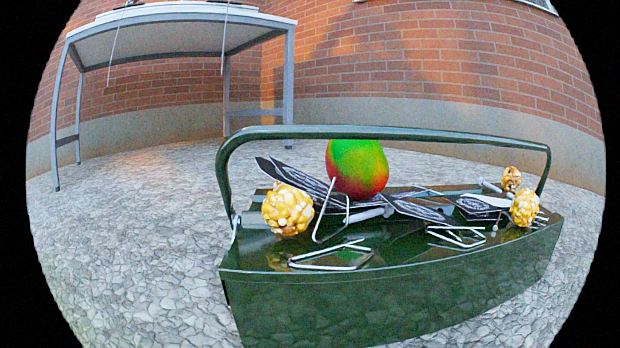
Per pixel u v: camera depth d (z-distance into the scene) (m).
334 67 1.734
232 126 2.247
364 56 1.547
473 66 1.065
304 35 1.874
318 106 1.902
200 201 0.611
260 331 0.187
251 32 1.380
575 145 0.628
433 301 0.192
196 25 1.076
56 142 0.529
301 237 0.233
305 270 0.175
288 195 0.209
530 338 0.119
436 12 1.116
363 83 1.596
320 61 1.812
